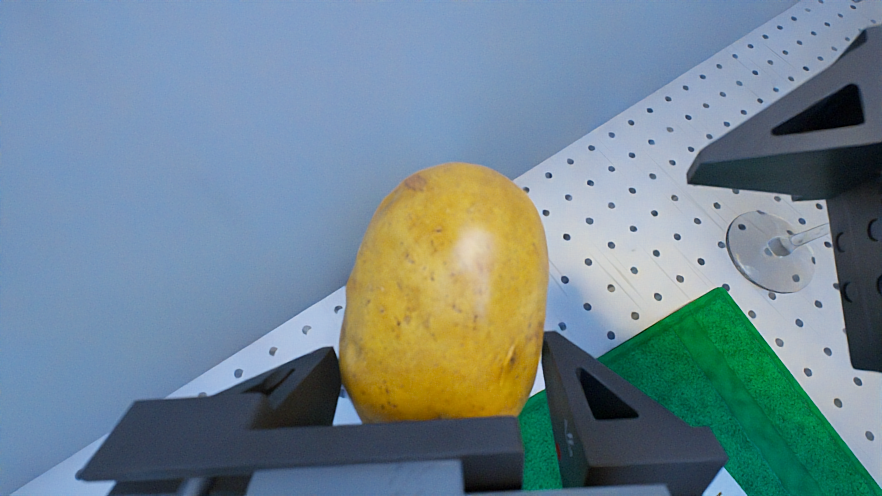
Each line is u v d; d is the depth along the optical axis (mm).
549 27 156
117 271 121
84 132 82
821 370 259
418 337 98
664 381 247
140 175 98
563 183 301
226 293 174
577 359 112
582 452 91
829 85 94
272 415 85
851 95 94
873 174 104
